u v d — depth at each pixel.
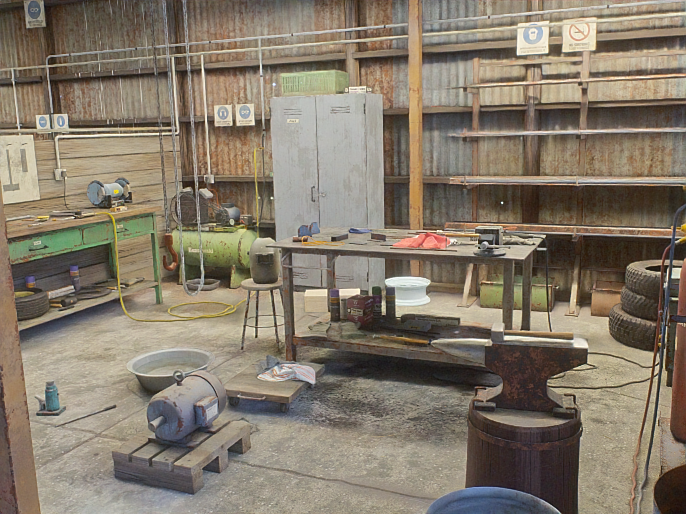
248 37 6.658
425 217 6.247
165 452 2.944
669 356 3.791
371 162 5.885
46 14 7.533
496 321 5.205
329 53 6.331
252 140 6.850
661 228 5.203
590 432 3.307
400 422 3.475
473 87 5.471
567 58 5.366
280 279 4.763
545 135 5.707
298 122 5.950
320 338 4.105
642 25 5.269
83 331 5.231
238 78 6.777
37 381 4.192
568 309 5.454
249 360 4.472
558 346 2.286
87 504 2.783
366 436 3.328
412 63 5.751
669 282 2.715
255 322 4.905
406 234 4.336
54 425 3.561
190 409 2.959
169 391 2.979
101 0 7.269
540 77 5.530
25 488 2.250
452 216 6.152
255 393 3.591
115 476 3.002
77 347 4.842
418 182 5.920
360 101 5.687
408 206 6.297
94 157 5.951
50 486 2.934
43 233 4.788
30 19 7.504
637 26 5.281
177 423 2.929
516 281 5.758
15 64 7.934
